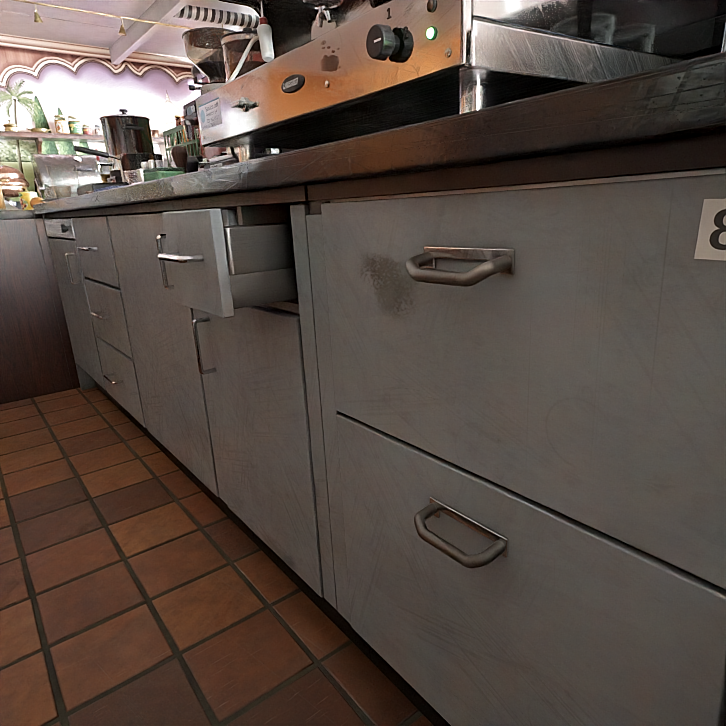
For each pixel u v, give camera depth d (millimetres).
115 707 997
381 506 780
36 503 1724
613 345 448
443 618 718
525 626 599
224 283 780
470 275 501
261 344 987
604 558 499
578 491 506
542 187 491
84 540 1509
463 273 510
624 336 439
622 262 428
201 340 1248
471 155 484
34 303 2682
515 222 498
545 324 495
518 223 495
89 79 4996
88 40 4815
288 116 794
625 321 436
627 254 423
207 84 1690
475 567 589
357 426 786
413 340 646
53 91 4854
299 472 973
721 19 817
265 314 948
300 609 1202
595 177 441
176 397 1492
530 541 566
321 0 869
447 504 661
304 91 750
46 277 2691
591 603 522
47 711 999
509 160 502
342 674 1031
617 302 437
